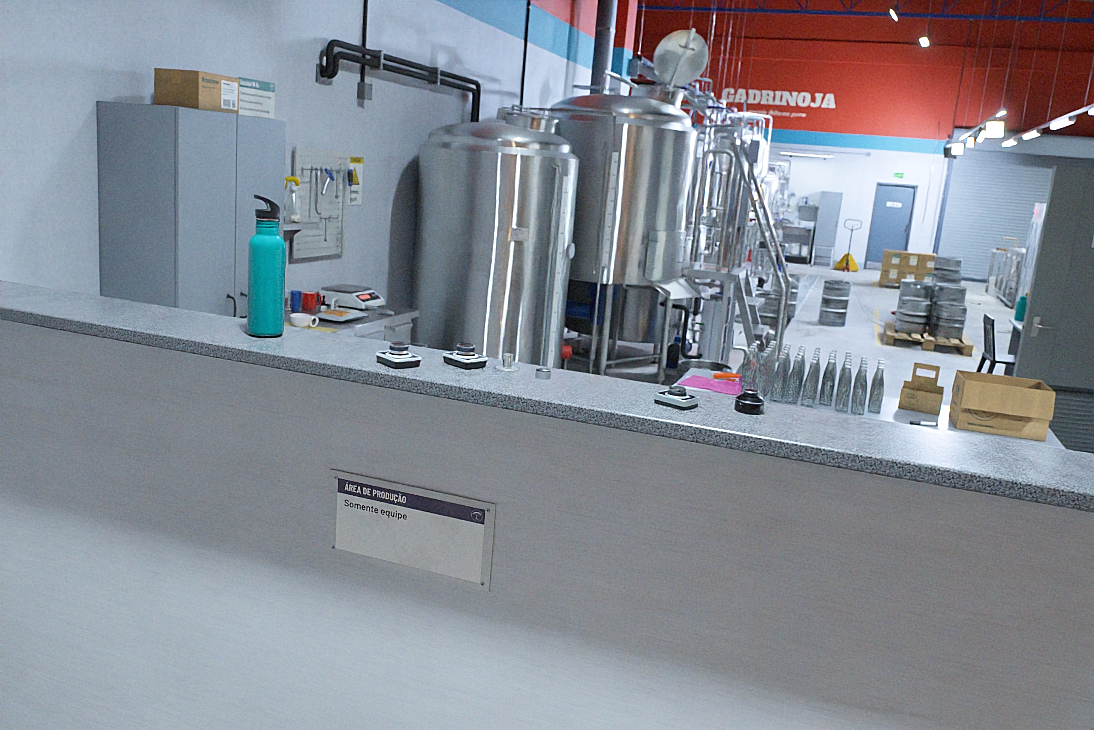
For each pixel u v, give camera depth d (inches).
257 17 180.21
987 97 810.98
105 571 81.12
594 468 63.54
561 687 67.41
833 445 55.01
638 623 64.42
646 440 61.90
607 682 66.05
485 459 66.30
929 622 57.60
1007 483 51.37
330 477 71.03
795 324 479.16
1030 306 235.91
